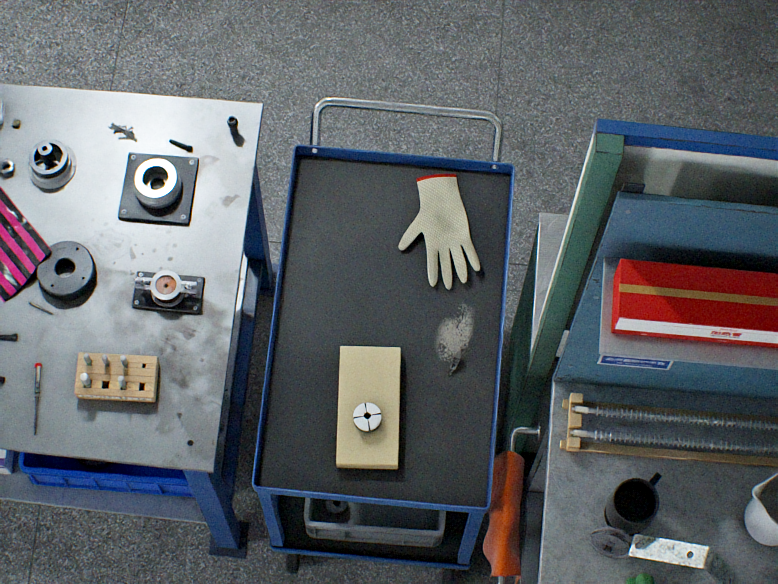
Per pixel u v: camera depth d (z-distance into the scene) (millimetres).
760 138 2158
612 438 2880
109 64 4142
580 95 4121
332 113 4094
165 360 2960
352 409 2982
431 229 3130
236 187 3087
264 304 3906
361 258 3125
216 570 3669
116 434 2907
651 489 2779
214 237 3049
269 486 2960
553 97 4118
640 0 4228
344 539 3471
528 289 3284
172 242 3045
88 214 3064
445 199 3154
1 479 3531
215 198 3078
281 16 4197
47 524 3702
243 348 3665
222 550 3682
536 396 3188
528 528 3543
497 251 3133
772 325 2262
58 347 2966
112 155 3110
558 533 2849
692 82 4140
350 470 2972
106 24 4186
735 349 2322
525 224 3989
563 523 2856
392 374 3007
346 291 3100
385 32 4182
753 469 2893
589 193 2273
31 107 3147
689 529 2852
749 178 2241
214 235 3051
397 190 3177
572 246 2459
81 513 3713
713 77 4146
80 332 2978
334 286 3103
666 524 2855
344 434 2964
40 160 3059
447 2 4217
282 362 3047
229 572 3667
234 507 3724
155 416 2921
